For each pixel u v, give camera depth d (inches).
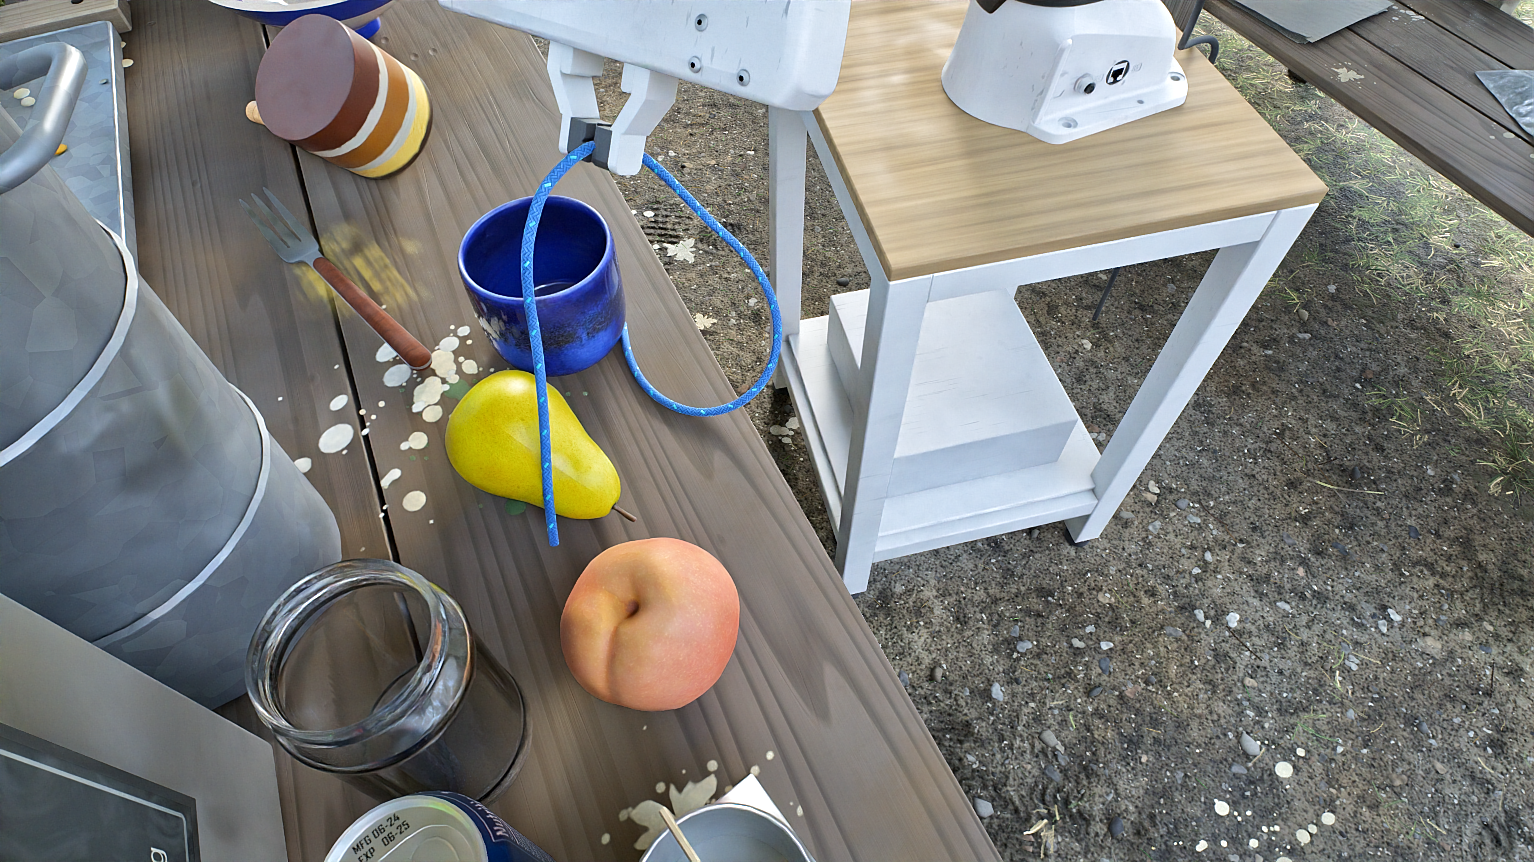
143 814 10.33
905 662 45.37
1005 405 42.73
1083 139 29.90
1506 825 40.54
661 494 18.61
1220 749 42.66
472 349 21.03
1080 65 28.68
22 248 9.95
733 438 19.43
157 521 12.61
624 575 14.40
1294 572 48.08
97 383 11.03
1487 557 48.48
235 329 21.49
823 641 16.67
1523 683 44.38
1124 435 40.95
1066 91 29.37
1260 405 54.72
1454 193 66.04
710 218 17.49
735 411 19.86
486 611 17.10
